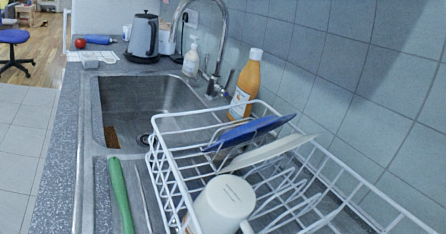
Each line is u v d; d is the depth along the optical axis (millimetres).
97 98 602
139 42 883
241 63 507
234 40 559
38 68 2784
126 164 336
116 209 230
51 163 341
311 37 256
